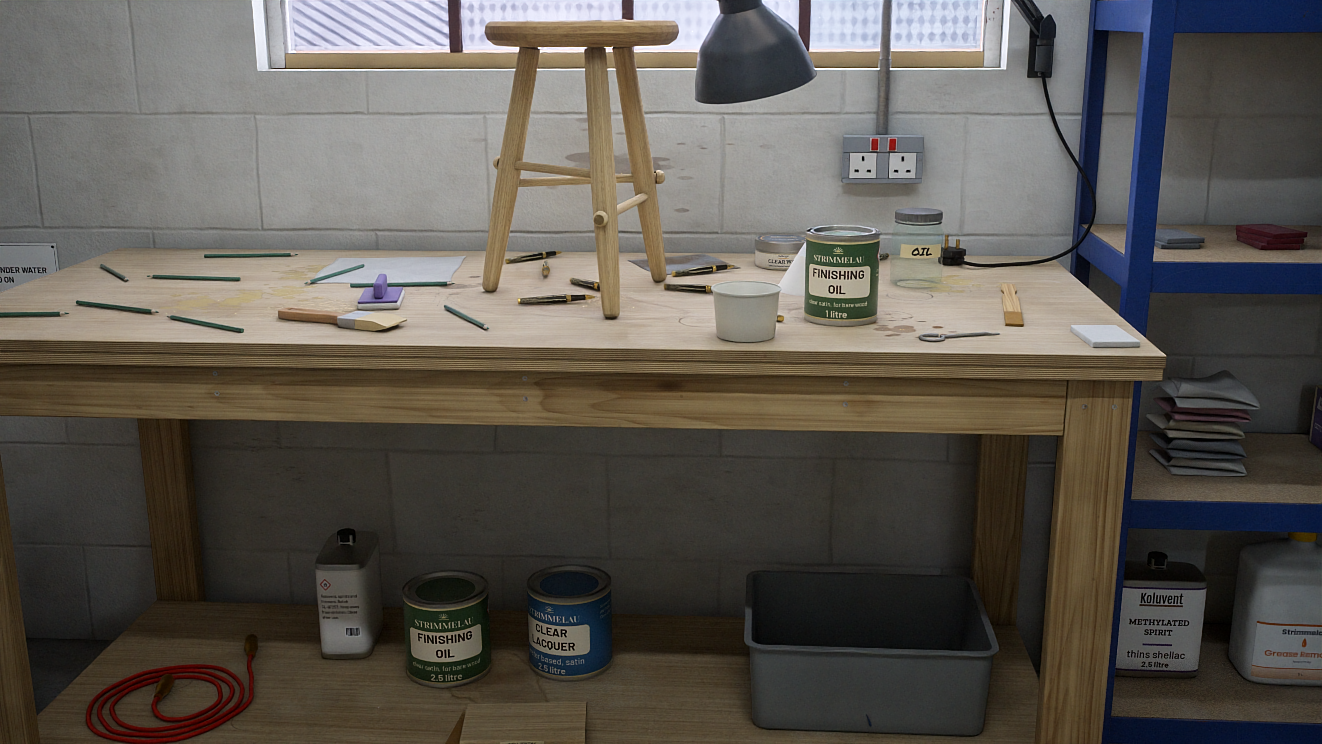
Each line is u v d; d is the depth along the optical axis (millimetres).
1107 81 2438
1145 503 2221
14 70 2591
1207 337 2544
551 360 1856
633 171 2202
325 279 2317
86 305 2121
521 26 1946
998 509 2572
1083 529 1888
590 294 2189
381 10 2603
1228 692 2408
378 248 2626
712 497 2705
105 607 2878
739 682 2412
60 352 1910
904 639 2493
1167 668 2453
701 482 2699
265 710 2324
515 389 1901
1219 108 2435
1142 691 2413
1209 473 2339
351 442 2735
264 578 2830
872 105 2482
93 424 2770
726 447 2675
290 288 2246
